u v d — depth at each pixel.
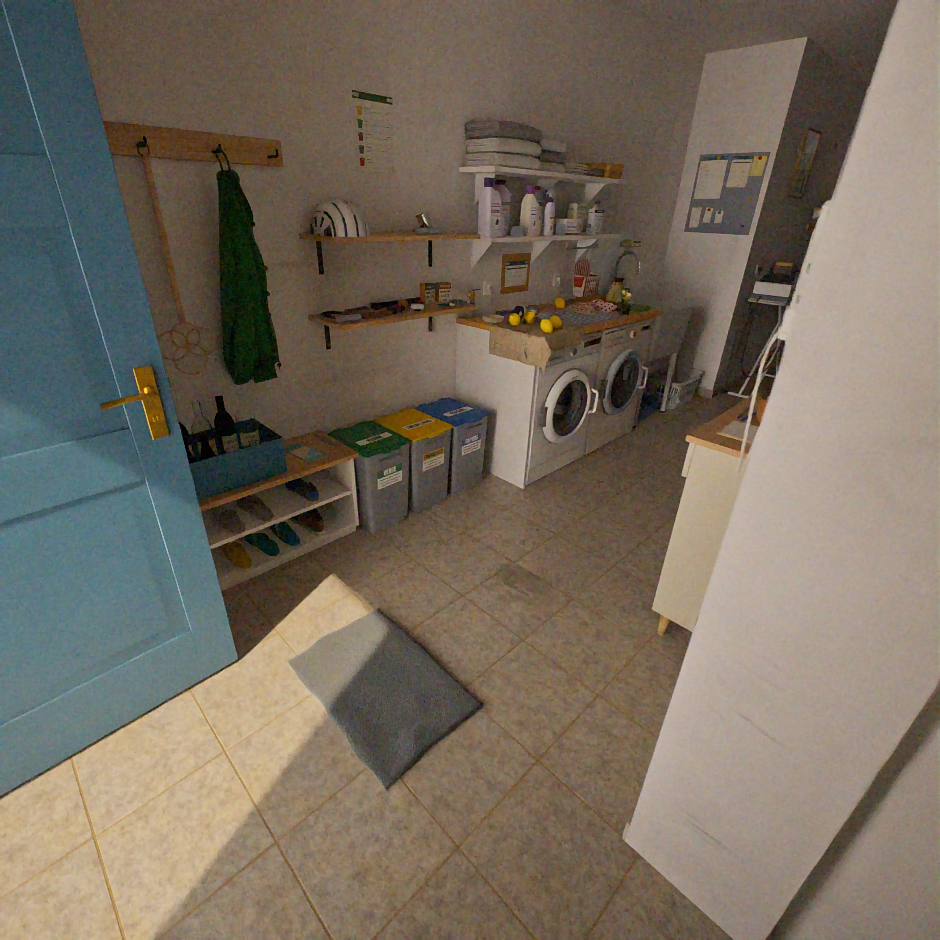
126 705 1.546
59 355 1.140
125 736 1.547
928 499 0.660
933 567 0.678
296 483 2.368
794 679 0.864
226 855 1.274
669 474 3.192
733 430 1.642
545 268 3.346
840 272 0.654
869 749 0.810
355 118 2.131
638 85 3.362
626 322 3.058
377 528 2.529
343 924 1.159
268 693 1.696
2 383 1.086
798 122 3.756
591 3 2.826
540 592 2.178
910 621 0.716
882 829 0.889
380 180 2.309
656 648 1.917
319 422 2.531
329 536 2.401
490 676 1.782
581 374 2.892
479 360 2.910
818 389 0.711
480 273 2.949
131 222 1.724
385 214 2.386
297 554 2.342
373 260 2.427
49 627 1.316
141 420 1.307
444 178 2.547
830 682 0.822
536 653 1.880
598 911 1.194
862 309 0.650
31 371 1.114
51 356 1.131
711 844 1.114
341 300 2.382
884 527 0.704
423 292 2.617
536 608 2.091
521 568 2.320
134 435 1.307
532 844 1.315
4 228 1.012
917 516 0.674
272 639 1.904
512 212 2.959
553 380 2.793
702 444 1.584
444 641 1.919
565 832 1.343
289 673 1.770
